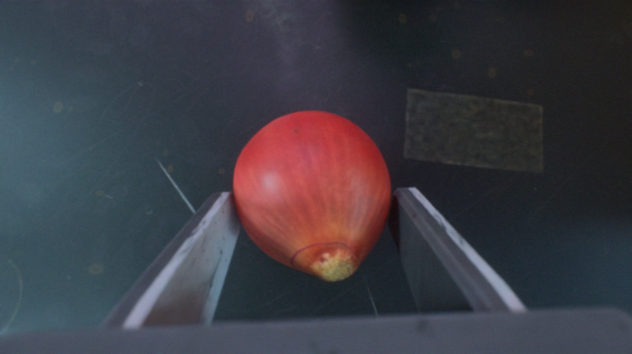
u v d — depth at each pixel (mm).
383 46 165
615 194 159
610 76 170
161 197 144
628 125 166
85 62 153
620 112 167
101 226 140
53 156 144
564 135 163
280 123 92
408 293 144
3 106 147
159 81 154
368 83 161
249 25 162
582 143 163
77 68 152
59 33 154
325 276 76
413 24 168
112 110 150
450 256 60
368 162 85
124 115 150
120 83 152
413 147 156
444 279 59
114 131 148
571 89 168
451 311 57
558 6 176
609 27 176
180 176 146
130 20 158
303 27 164
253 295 140
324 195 76
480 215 152
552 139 162
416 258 76
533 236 152
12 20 154
